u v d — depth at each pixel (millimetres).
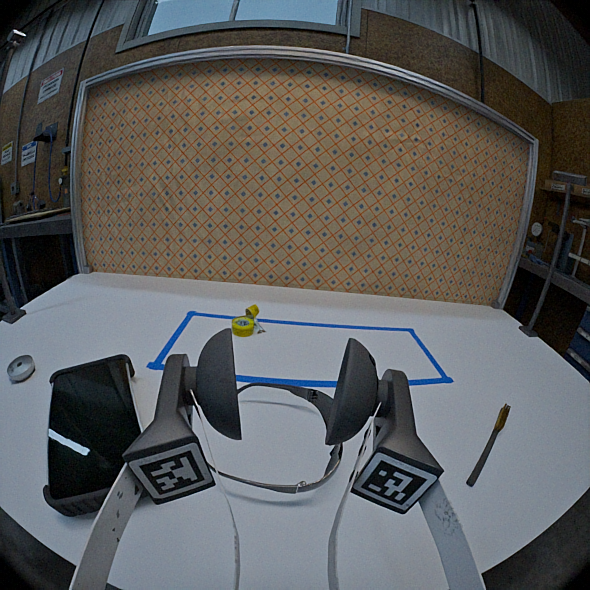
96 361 274
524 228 617
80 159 510
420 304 708
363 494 54
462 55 903
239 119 526
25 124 891
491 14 636
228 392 62
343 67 466
